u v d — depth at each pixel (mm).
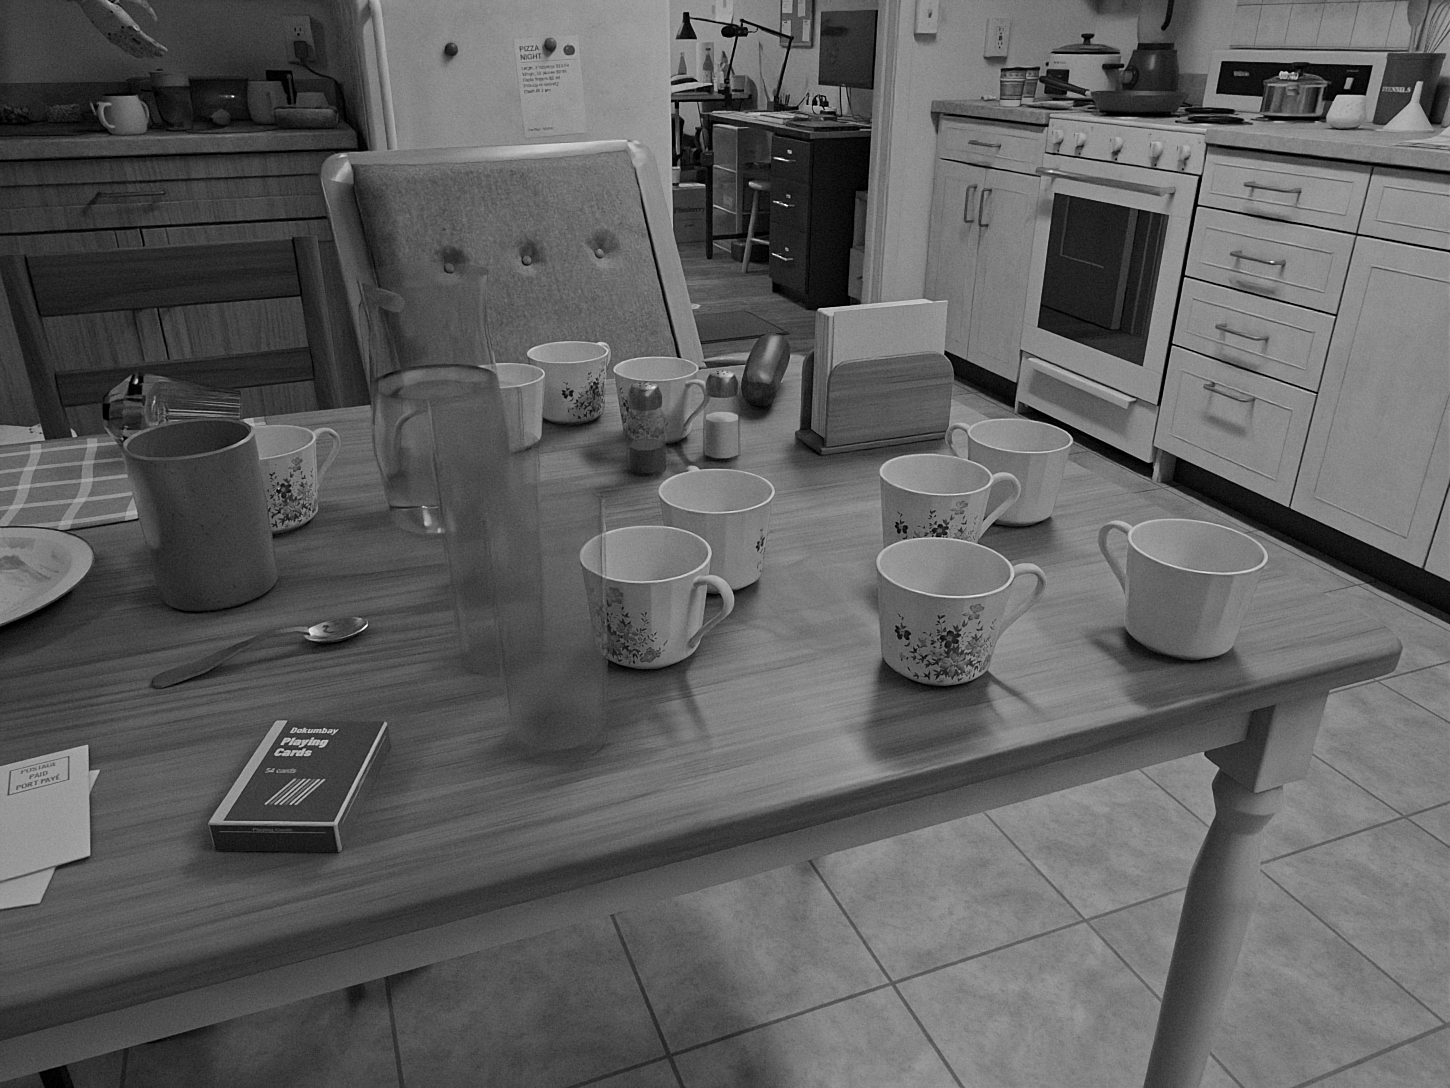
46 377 1329
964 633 656
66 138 2313
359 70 2419
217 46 2857
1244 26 3179
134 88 2799
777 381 1194
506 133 2504
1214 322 2667
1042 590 690
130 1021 543
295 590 805
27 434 2194
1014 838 1656
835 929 1488
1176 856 1620
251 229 2506
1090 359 3100
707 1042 1322
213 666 698
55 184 2337
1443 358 2144
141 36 2350
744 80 6419
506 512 936
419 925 525
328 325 1444
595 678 695
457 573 830
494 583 815
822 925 1495
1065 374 3177
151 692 680
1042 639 740
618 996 1385
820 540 884
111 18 2304
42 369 1324
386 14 2322
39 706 666
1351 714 1958
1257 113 3111
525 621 763
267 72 2760
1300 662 713
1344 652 725
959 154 3549
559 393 1119
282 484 871
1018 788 718
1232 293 2602
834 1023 1347
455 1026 1343
